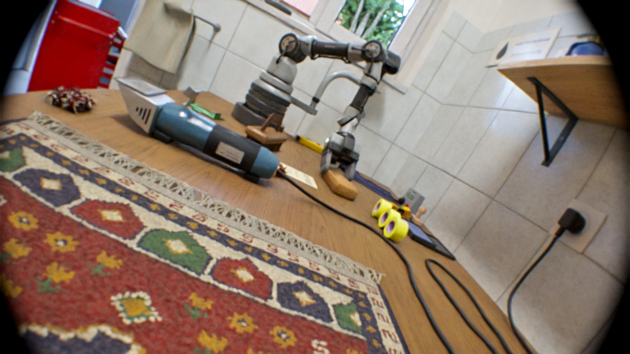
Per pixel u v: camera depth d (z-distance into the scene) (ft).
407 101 3.913
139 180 0.935
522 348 1.358
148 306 0.535
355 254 1.383
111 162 0.937
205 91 3.589
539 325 1.488
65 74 4.733
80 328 0.419
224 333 0.576
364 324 0.852
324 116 3.939
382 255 1.560
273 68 2.817
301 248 1.155
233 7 3.437
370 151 4.126
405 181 3.914
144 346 0.459
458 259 2.369
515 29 2.970
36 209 0.569
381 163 4.192
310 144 3.728
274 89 2.818
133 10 12.276
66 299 0.447
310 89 3.815
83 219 0.633
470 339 1.174
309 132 4.002
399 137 4.075
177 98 2.432
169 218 0.827
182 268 0.678
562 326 1.358
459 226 2.544
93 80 5.100
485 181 2.485
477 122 2.976
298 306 0.776
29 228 0.517
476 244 2.259
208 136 1.410
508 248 1.952
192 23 3.227
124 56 3.559
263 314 0.683
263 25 3.528
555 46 2.263
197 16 3.236
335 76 3.347
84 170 0.798
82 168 0.801
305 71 3.737
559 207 1.704
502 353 1.197
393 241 1.905
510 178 2.221
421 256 1.927
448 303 1.420
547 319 1.461
